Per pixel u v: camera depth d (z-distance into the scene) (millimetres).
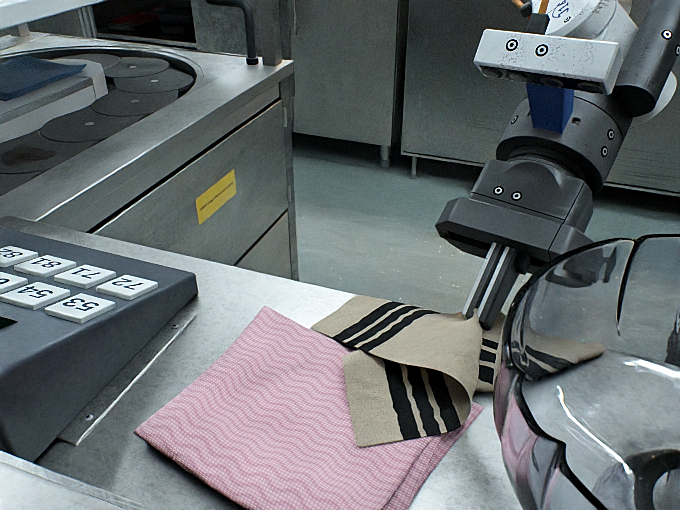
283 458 363
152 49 1336
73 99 1060
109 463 374
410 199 2465
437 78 2320
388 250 2144
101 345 411
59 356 375
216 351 459
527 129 458
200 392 401
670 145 2146
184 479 365
